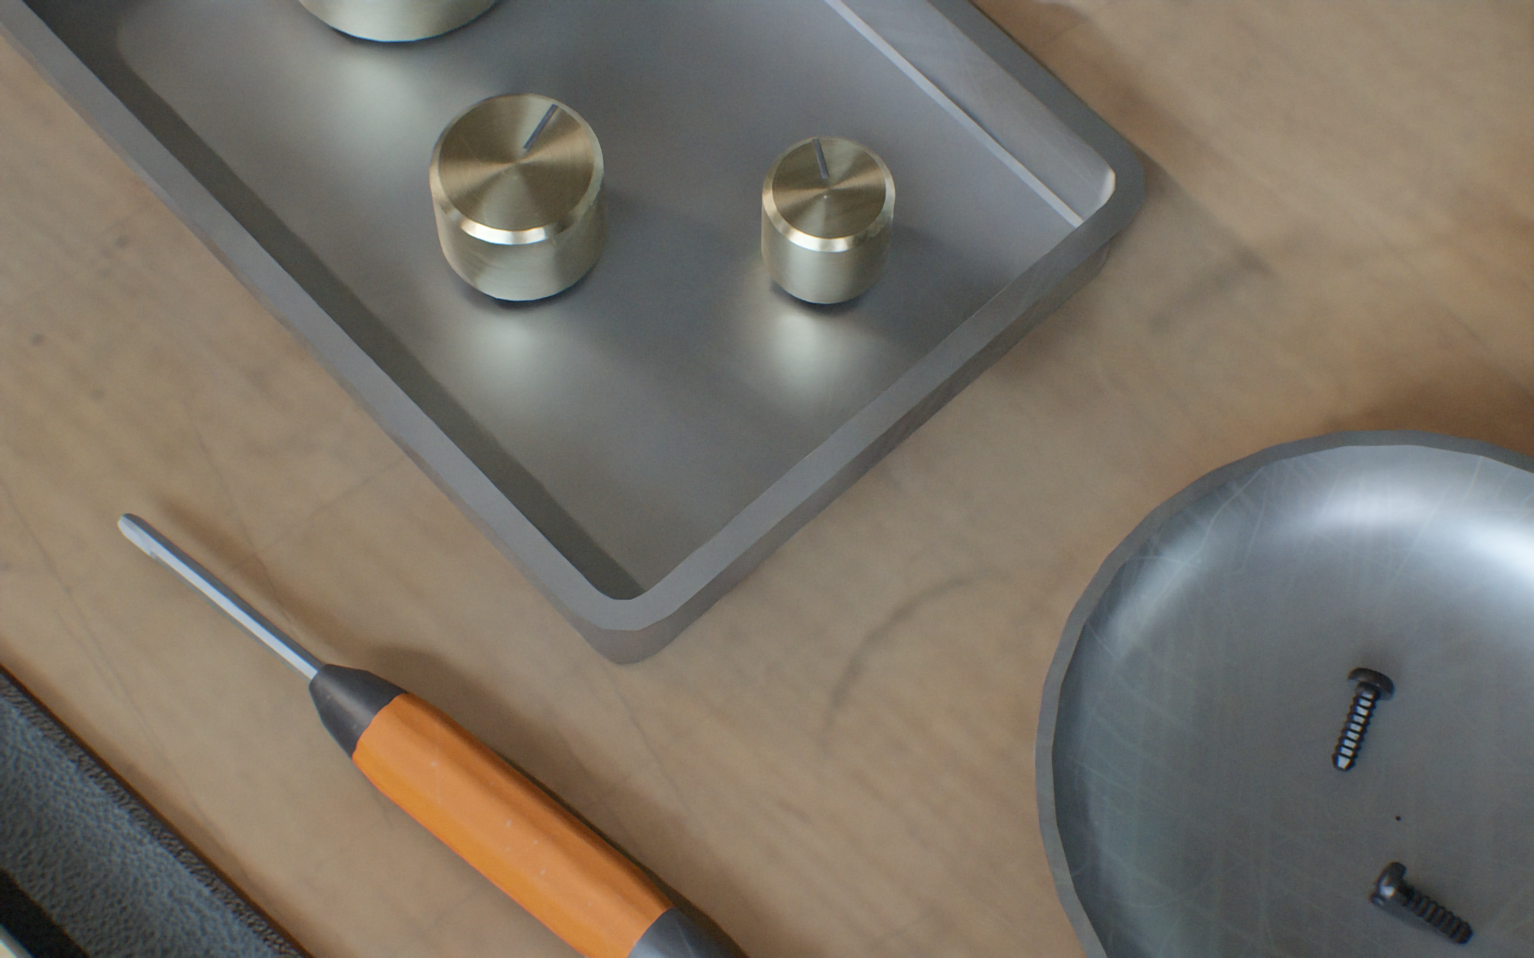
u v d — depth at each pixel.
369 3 0.394
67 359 0.385
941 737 0.366
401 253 0.391
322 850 0.359
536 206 0.374
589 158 0.377
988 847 0.360
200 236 0.390
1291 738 0.358
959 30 0.386
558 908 0.346
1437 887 0.351
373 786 0.362
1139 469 0.381
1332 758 0.355
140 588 0.372
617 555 0.374
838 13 0.407
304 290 0.370
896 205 0.395
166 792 0.361
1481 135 0.402
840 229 0.374
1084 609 0.351
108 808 0.354
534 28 0.406
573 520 0.376
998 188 0.396
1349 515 0.365
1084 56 0.406
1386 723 0.359
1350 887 0.351
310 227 0.393
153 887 0.350
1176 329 0.389
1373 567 0.365
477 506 0.358
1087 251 0.373
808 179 0.377
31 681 0.367
